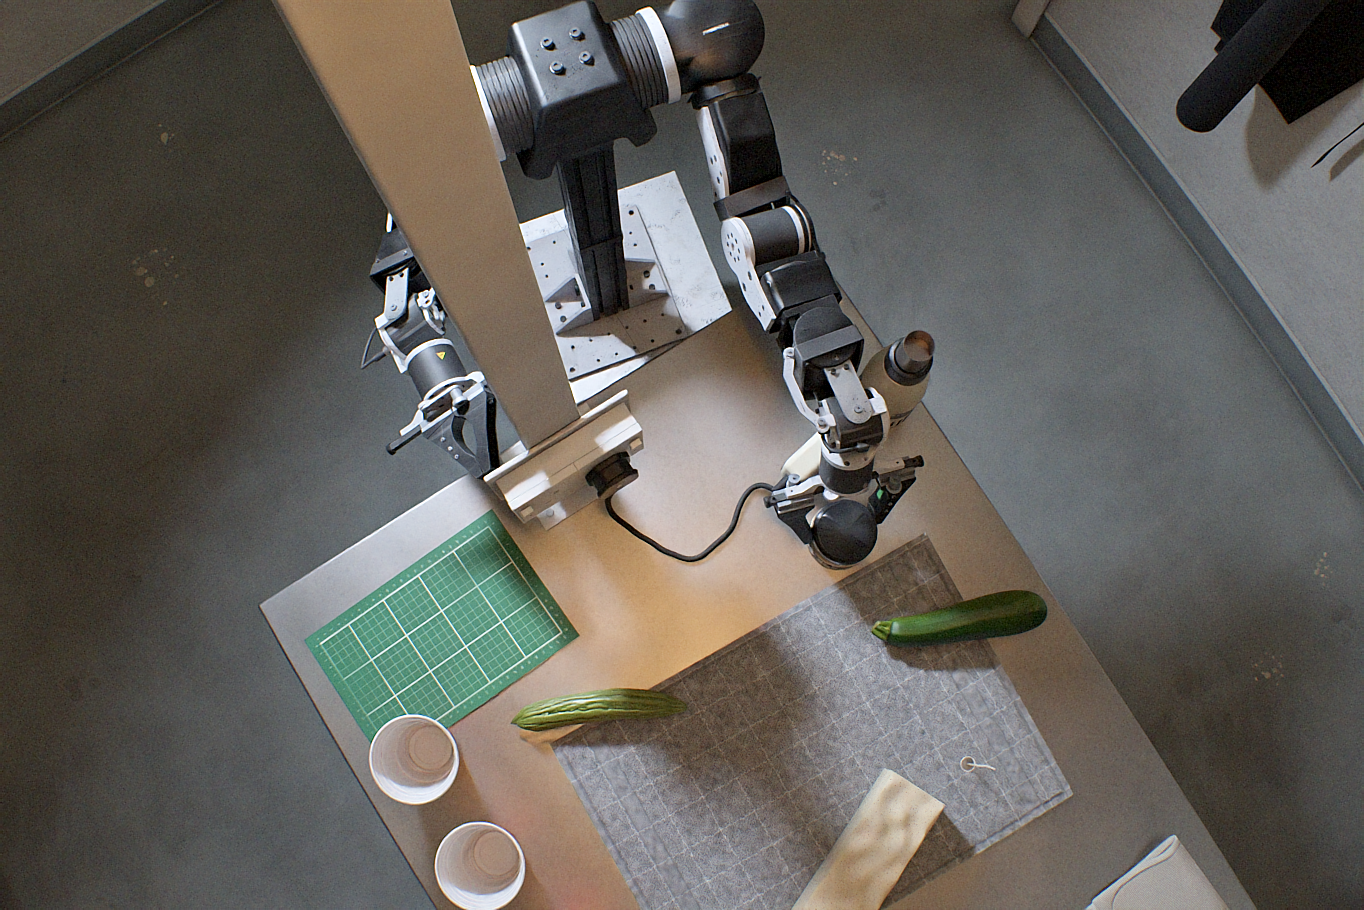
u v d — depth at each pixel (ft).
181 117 8.087
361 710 4.361
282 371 7.691
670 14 3.848
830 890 4.059
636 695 4.290
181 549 7.427
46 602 7.333
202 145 8.039
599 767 4.328
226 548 7.434
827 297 3.892
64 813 7.042
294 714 7.218
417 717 3.982
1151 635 7.397
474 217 2.052
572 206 4.680
